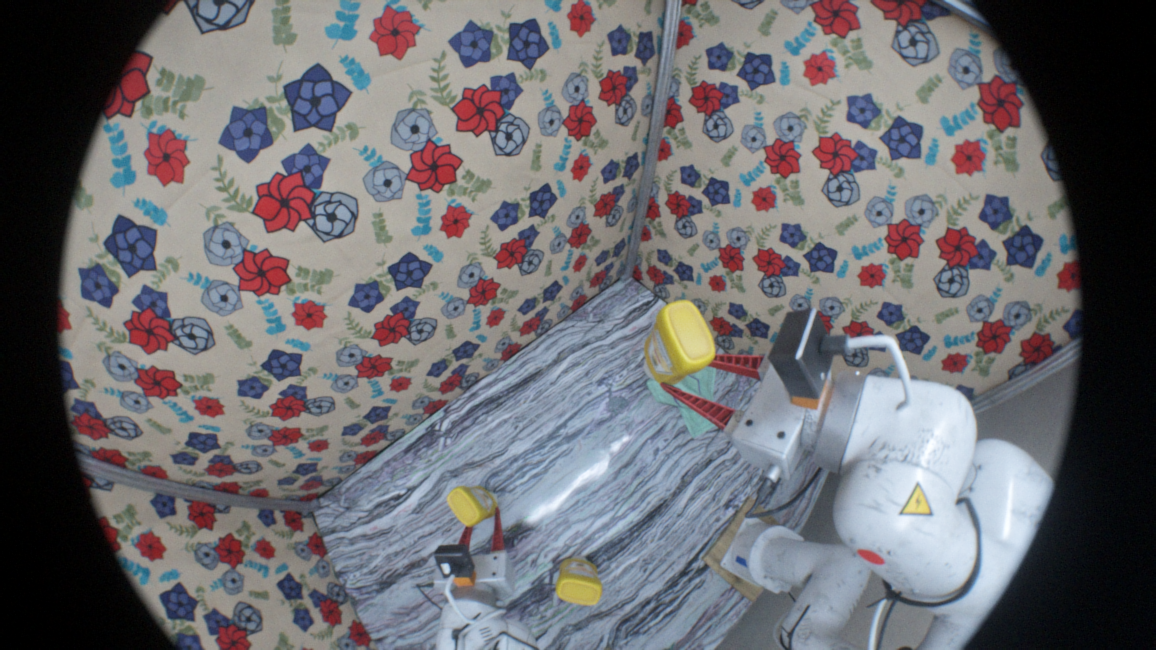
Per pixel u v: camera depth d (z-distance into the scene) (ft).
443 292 1.237
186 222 0.268
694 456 1.645
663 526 1.386
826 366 0.388
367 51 0.402
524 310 1.860
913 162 0.453
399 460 1.629
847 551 0.540
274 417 0.821
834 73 0.520
